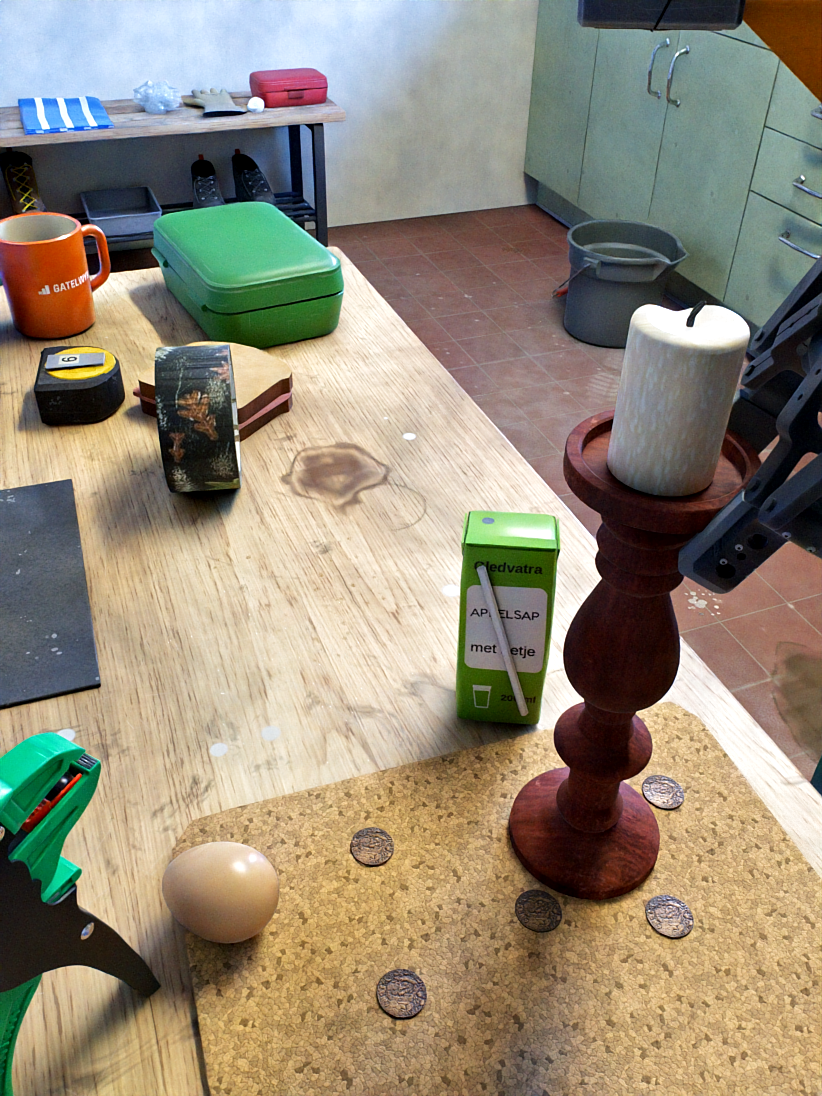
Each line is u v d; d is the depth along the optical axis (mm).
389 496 743
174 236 960
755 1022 425
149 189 2963
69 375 801
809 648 1729
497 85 3263
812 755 1536
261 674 591
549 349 2637
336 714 567
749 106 2361
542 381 2492
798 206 2281
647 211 2833
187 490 716
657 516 332
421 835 496
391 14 3009
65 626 616
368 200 3330
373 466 775
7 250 881
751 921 462
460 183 3418
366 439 807
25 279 895
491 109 3304
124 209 2984
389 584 660
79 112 2705
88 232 947
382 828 499
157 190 3056
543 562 497
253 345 922
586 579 669
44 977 439
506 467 778
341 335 959
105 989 435
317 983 434
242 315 894
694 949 451
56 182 2936
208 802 516
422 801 513
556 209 3439
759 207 2401
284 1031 417
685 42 2528
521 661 531
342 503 734
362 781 522
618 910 465
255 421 807
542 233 3330
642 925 459
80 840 496
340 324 979
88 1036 419
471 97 3254
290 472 765
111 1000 431
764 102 2313
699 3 248
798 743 1554
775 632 1760
